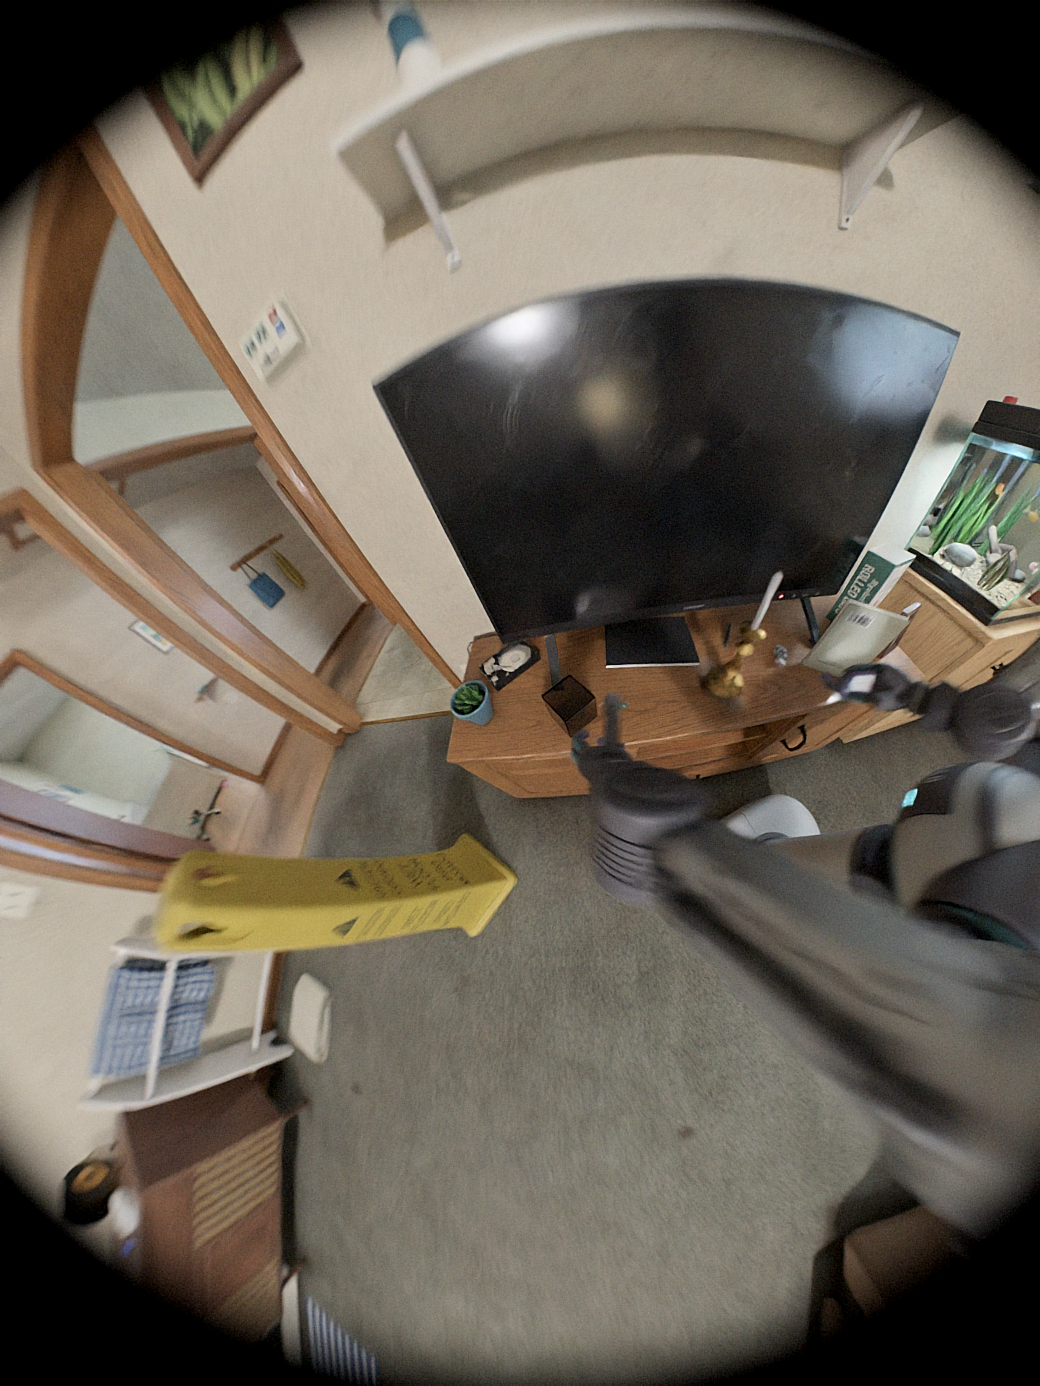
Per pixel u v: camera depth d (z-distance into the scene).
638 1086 0.248
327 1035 0.406
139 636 0.702
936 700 0.081
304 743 1.699
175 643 0.587
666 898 0.063
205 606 0.638
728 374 0.147
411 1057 0.379
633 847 0.092
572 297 0.110
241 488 1.330
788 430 0.175
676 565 0.402
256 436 0.783
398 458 0.370
